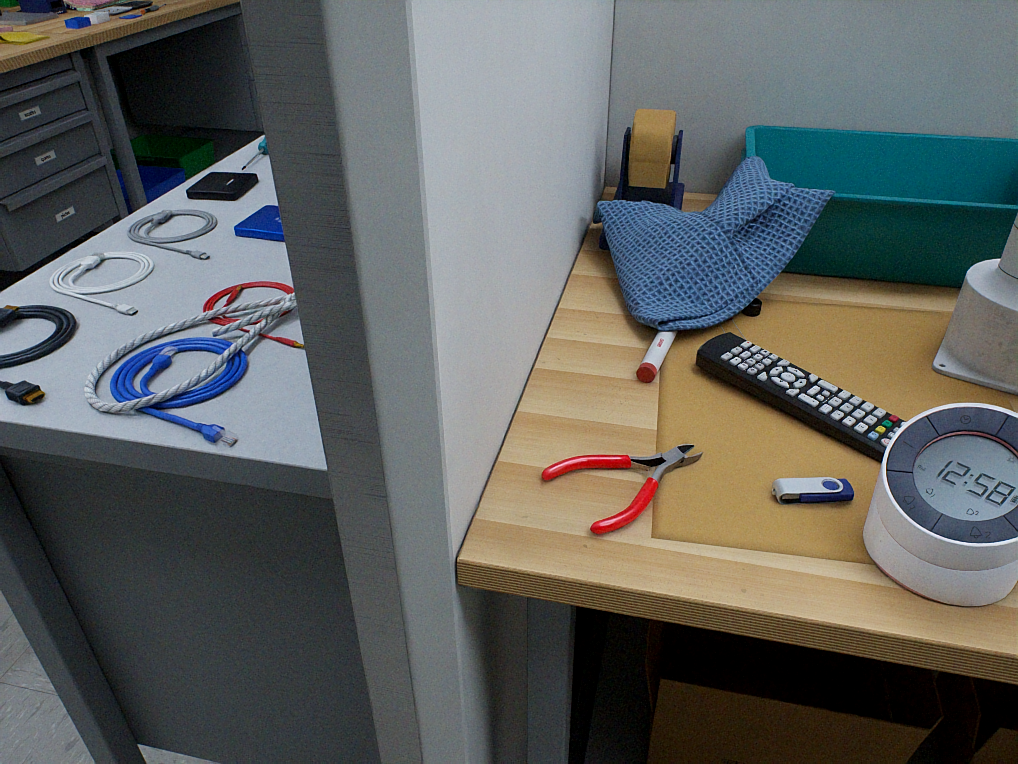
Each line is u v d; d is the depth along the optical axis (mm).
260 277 903
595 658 1297
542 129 659
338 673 900
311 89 374
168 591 888
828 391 671
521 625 880
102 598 927
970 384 709
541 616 612
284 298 838
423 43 365
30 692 1484
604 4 924
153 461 660
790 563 534
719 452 632
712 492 593
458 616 575
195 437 656
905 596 510
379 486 512
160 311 838
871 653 497
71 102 2350
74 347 778
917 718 958
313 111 380
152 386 719
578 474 612
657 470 602
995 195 1005
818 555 539
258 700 974
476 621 639
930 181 1014
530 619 617
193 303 852
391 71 362
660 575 526
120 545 860
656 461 616
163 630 935
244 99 3313
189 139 3450
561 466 605
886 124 1012
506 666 814
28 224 2251
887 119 1009
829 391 671
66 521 859
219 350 760
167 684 1003
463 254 473
